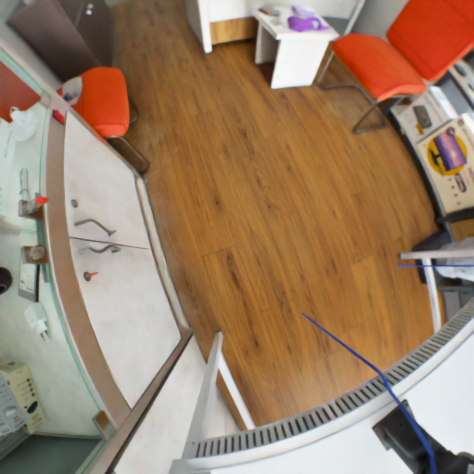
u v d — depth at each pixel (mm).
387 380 228
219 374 912
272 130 1082
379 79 657
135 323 488
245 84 1131
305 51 833
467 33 325
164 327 654
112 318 400
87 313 327
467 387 196
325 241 1006
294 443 194
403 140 1111
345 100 1136
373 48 635
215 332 942
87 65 808
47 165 306
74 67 769
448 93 767
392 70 617
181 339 758
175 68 1152
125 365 365
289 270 985
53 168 325
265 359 926
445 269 783
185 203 1019
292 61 906
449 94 764
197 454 200
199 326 944
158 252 902
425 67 584
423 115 846
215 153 1057
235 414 878
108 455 181
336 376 912
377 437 186
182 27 1242
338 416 205
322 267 989
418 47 547
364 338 941
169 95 1113
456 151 726
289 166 1054
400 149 1099
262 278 979
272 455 191
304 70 993
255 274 981
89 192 463
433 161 916
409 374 209
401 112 1035
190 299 960
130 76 1146
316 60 910
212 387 471
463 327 218
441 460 99
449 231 934
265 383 908
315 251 999
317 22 677
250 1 812
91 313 337
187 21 1259
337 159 1068
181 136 1069
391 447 165
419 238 1019
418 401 197
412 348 928
